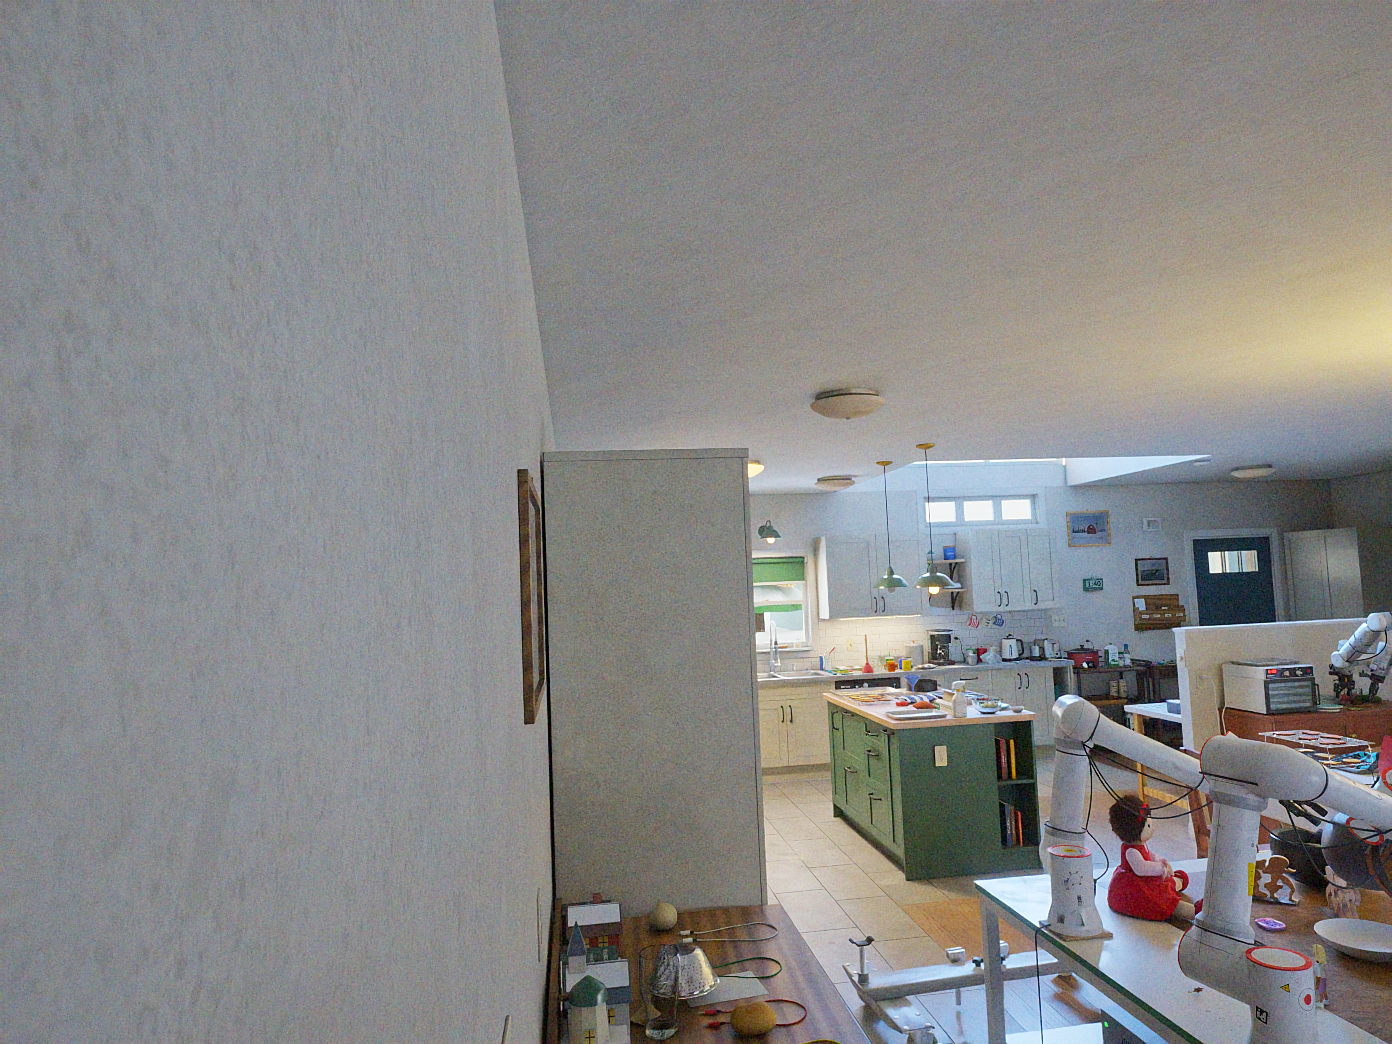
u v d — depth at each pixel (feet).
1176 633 19.584
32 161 0.516
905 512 29.448
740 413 14.935
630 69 4.899
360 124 1.362
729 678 8.731
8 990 0.471
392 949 1.406
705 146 5.794
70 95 0.558
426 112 2.036
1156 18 4.640
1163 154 6.177
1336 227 7.674
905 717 17.792
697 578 8.760
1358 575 28.345
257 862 0.837
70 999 0.528
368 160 1.411
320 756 1.050
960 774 17.733
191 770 0.701
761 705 26.312
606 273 8.048
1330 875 8.715
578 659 8.540
